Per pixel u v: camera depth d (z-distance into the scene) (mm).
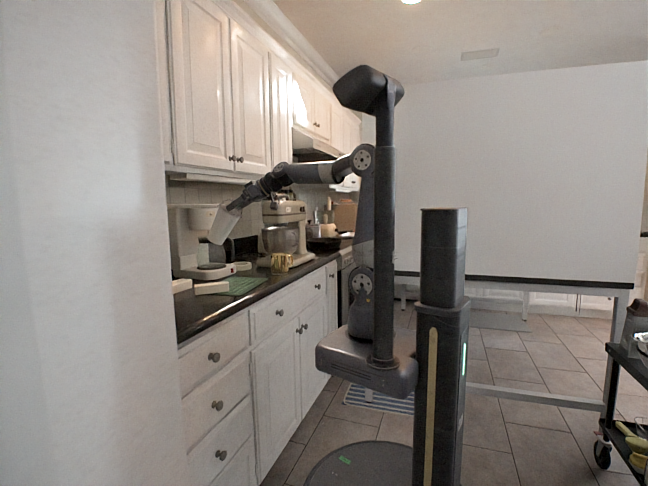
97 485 503
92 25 478
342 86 749
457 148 1664
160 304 619
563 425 1769
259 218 2414
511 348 2730
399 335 1022
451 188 1696
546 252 1586
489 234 1662
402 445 1322
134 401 568
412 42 2984
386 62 3425
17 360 300
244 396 1178
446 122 1666
